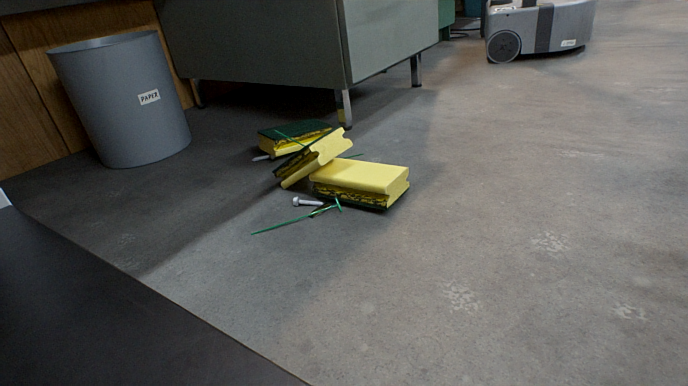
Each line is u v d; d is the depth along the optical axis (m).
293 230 0.650
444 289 0.492
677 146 0.705
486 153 0.784
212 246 0.643
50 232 0.279
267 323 0.486
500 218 0.599
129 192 0.864
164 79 0.967
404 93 1.185
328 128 0.924
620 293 0.449
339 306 0.493
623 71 1.079
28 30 1.007
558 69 1.176
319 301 0.505
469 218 0.610
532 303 0.454
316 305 0.500
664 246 0.502
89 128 0.948
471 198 0.656
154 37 0.936
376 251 0.574
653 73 1.032
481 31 1.679
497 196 0.650
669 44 1.225
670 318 0.414
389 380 0.398
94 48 0.841
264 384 0.152
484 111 0.975
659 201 0.580
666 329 0.404
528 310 0.447
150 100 0.938
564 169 0.692
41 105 1.060
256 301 0.521
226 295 0.539
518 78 1.157
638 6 1.773
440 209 0.642
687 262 0.475
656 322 0.412
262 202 0.743
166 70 0.980
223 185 0.828
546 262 0.506
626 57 1.179
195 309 0.524
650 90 0.939
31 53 1.021
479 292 0.480
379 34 0.922
